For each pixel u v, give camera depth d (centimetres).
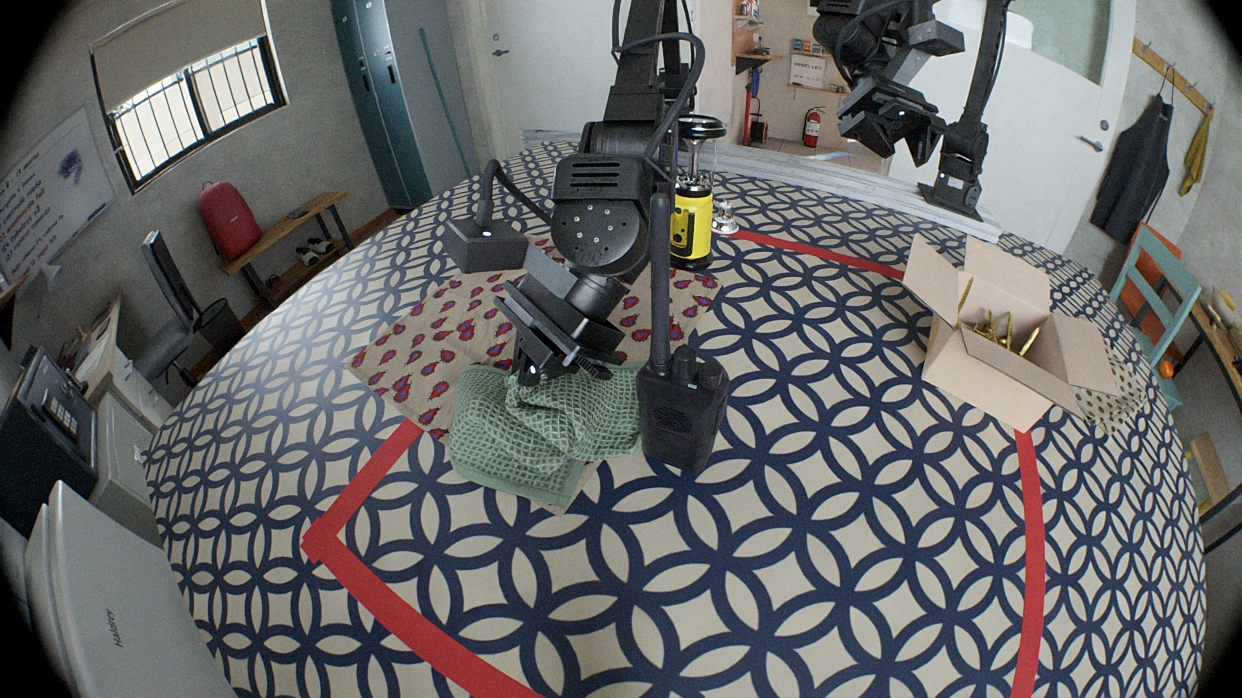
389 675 18.7
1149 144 52.9
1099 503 21.5
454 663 20.3
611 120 28.2
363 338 46.4
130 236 81.0
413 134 186.1
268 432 34.9
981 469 28.5
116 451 30.0
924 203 65.0
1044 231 109.5
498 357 42.7
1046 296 33.9
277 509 27.9
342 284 57.3
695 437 27.2
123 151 61.5
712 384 23.6
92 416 29.5
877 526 26.7
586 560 26.8
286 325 50.1
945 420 33.2
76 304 54.7
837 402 36.2
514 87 201.8
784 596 23.7
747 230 61.5
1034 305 34.0
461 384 36.2
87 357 44.6
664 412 26.8
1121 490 21.2
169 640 13.3
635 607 24.1
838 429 34.0
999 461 28.7
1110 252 101.4
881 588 22.8
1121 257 97.8
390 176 219.6
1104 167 81.4
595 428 33.7
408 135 187.9
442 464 33.0
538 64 185.6
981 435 31.3
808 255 55.8
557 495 30.5
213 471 29.9
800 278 51.5
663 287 20.3
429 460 33.3
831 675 18.7
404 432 35.5
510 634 22.4
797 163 79.6
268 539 25.3
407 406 37.9
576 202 23.5
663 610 23.8
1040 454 28.1
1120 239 88.7
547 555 27.1
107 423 31.4
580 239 23.6
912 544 24.9
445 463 33.1
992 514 25.0
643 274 52.9
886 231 62.2
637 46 28.3
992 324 37.4
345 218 214.7
